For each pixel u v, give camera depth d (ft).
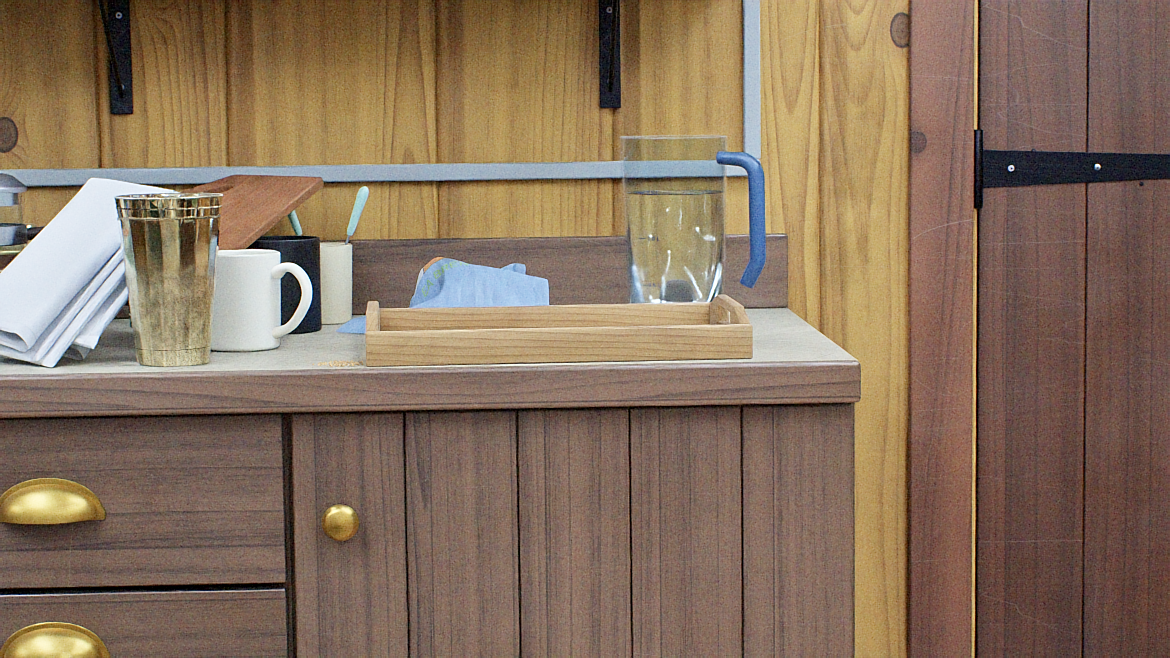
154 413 7.190
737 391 7.254
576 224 9.010
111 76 8.861
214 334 7.735
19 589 8.707
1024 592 9.240
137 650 7.333
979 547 9.215
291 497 7.367
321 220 8.968
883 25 8.980
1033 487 9.199
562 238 8.944
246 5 8.883
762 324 8.419
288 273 8.232
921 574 9.149
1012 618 9.249
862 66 8.992
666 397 7.247
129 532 7.295
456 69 8.941
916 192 8.996
